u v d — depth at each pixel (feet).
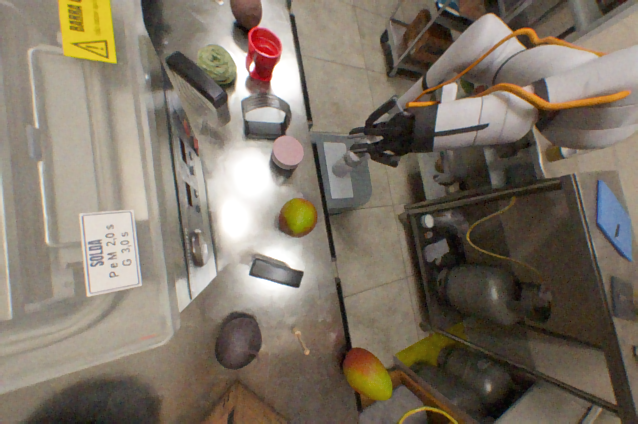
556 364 4.145
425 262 4.671
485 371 4.242
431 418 3.599
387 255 4.955
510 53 1.195
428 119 0.924
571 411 3.279
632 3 2.921
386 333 4.664
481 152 4.857
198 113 1.534
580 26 3.371
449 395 3.795
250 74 1.686
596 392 3.692
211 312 1.421
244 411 1.221
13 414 1.028
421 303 5.198
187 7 1.612
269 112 1.777
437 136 0.925
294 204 1.382
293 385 1.576
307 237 1.773
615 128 0.673
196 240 0.904
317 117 4.650
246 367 1.464
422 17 4.910
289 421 1.519
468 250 5.458
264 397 1.486
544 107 0.690
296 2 4.815
